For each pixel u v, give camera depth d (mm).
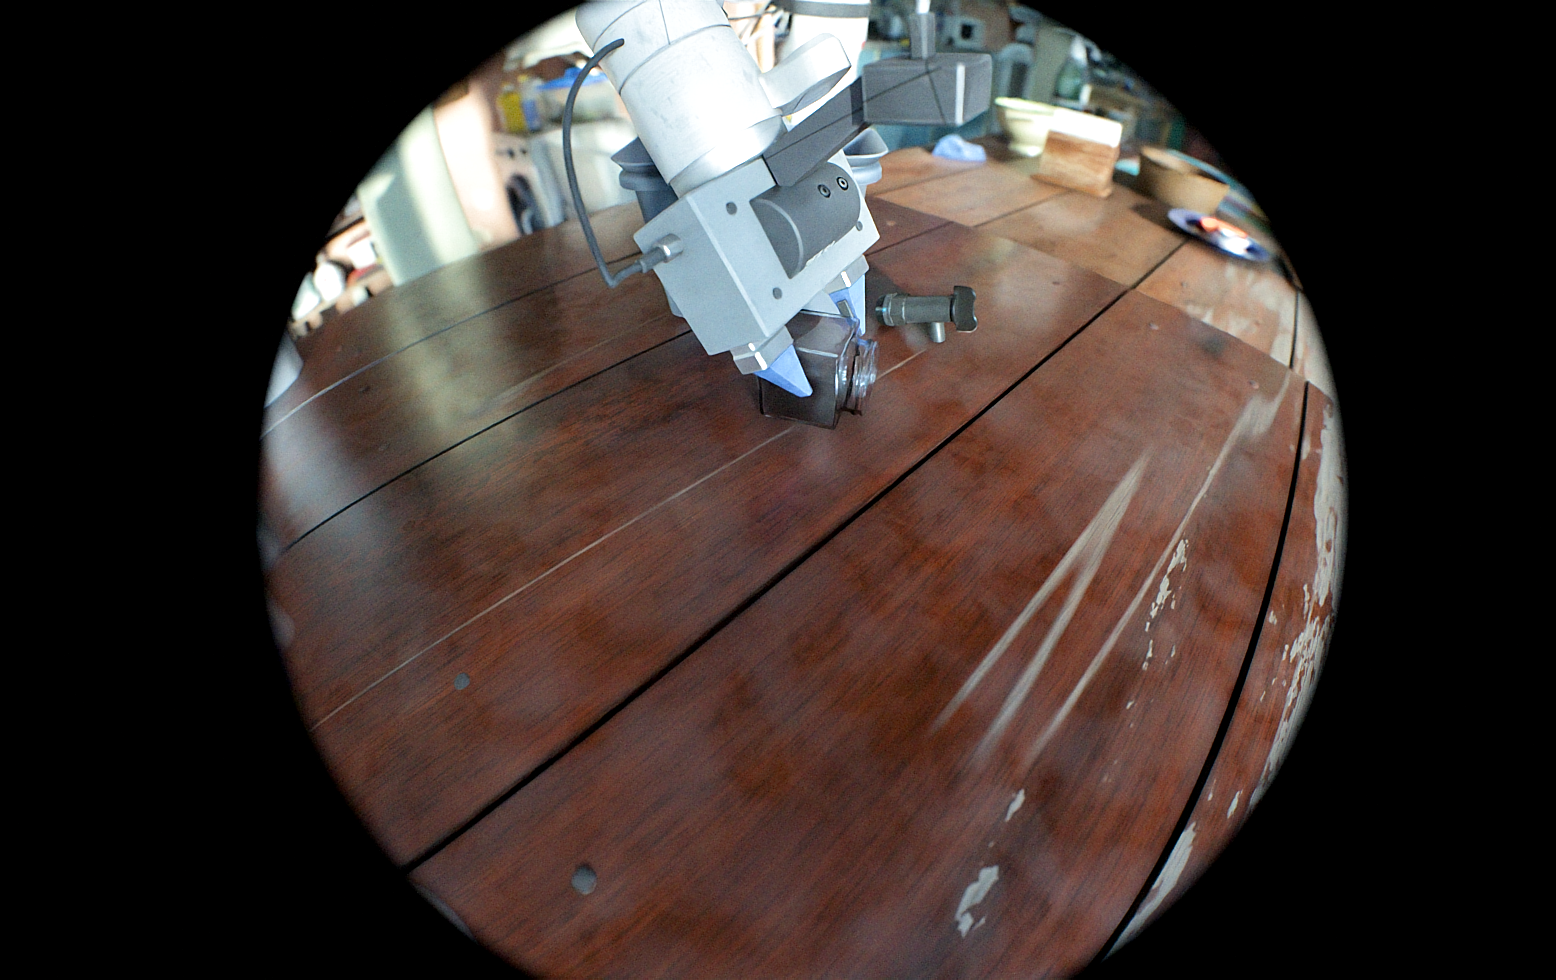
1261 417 357
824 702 215
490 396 365
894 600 249
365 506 289
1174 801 181
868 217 296
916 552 269
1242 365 409
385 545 269
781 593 252
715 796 189
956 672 224
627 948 152
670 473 308
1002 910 160
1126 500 295
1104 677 220
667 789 191
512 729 203
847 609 246
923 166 873
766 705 214
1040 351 406
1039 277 508
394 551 266
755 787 192
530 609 243
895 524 282
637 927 157
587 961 147
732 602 247
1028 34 2448
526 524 280
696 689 219
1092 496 297
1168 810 179
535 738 201
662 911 161
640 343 412
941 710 212
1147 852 169
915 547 271
